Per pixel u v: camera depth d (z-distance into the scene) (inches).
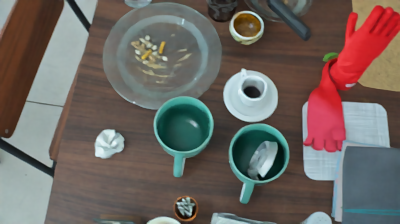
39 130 65.94
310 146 34.80
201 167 34.23
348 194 33.00
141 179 33.86
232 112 35.18
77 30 71.87
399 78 36.88
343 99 36.27
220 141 34.95
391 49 37.84
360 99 36.29
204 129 34.57
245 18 37.43
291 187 33.75
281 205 33.27
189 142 34.61
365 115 35.73
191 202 32.47
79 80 36.62
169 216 32.93
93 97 36.11
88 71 36.91
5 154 64.57
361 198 32.93
